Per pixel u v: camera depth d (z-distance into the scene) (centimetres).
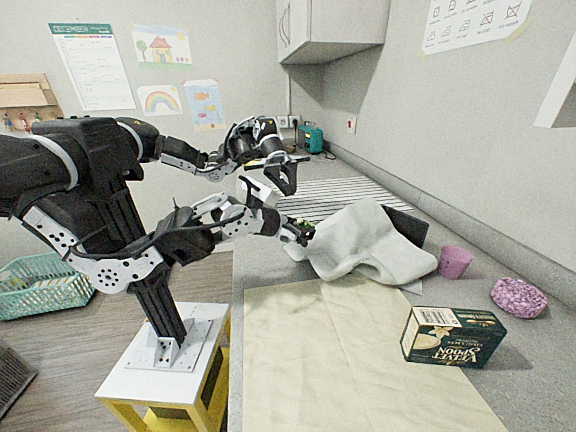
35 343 130.4
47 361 121.3
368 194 88.2
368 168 106.4
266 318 40.6
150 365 74.2
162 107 143.7
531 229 47.3
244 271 51.6
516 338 36.4
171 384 70.0
